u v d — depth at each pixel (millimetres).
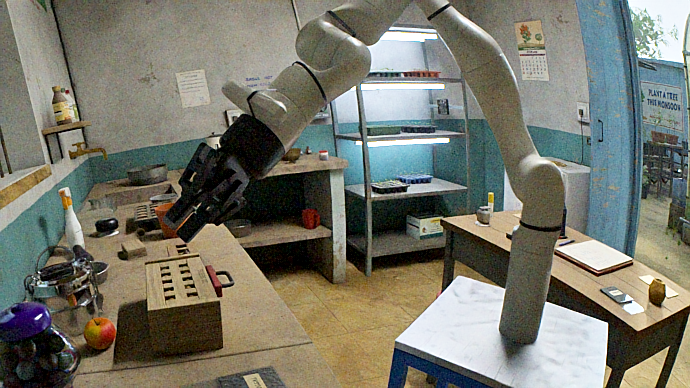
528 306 453
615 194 934
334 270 2550
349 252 2967
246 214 3024
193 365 690
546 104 1438
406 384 1532
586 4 611
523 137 402
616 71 658
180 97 2768
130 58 2712
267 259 3130
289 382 579
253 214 3013
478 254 1064
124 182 2872
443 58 2133
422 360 584
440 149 2445
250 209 3003
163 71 2711
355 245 2679
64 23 2675
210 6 2445
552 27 1089
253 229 2835
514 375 430
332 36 402
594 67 751
